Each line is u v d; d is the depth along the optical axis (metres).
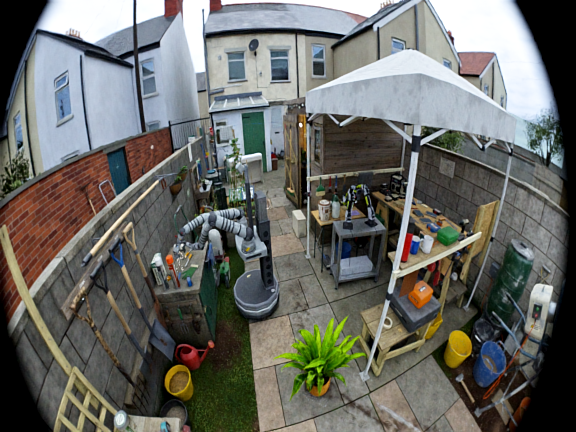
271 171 8.265
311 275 3.130
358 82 1.411
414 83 0.887
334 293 2.779
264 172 8.214
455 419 1.122
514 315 1.400
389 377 1.701
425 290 1.656
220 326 2.412
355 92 1.478
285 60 8.859
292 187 5.201
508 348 1.341
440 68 1.535
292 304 2.679
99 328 0.932
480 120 1.036
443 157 2.600
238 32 7.691
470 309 2.073
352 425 1.405
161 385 1.561
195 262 2.200
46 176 1.716
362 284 2.862
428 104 0.898
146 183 1.927
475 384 1.286
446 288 1.933
